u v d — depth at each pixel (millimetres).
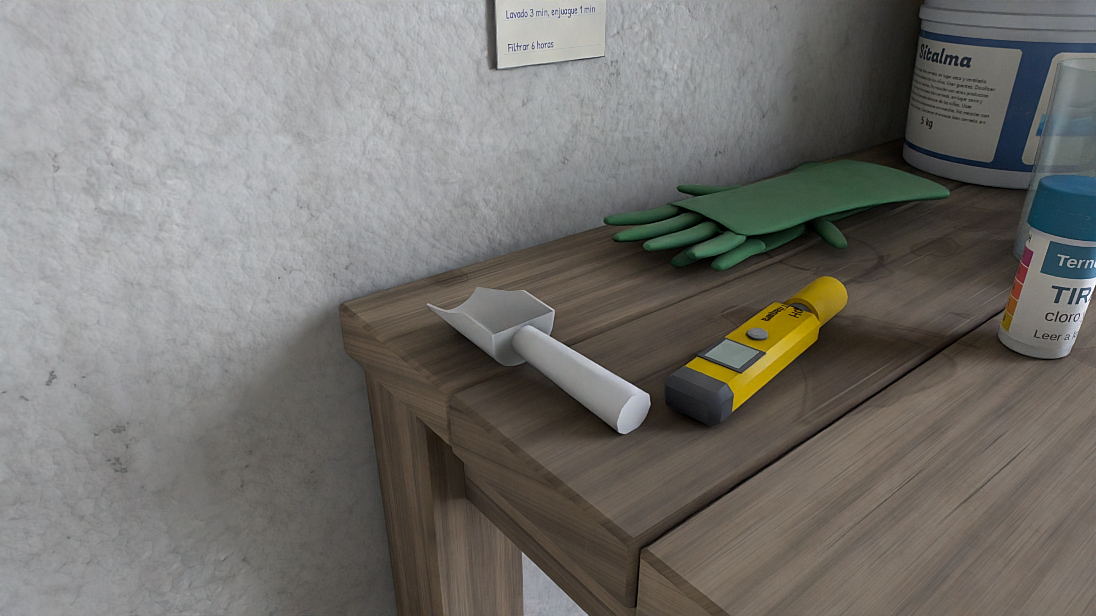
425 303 486
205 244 435
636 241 587
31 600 442
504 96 532
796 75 745
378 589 627
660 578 279
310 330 499
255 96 424
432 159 513
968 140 708
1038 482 320
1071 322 403
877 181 625
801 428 357
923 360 421
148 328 431
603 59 579
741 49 678
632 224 564
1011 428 356
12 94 352
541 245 580
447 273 531
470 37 498
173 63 391
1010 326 422
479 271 534
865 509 305
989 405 374
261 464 511
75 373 414
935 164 744
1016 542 288
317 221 475
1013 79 663
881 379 398
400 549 557
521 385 394
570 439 350
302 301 488
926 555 282
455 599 536
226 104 415
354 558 597
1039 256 398
